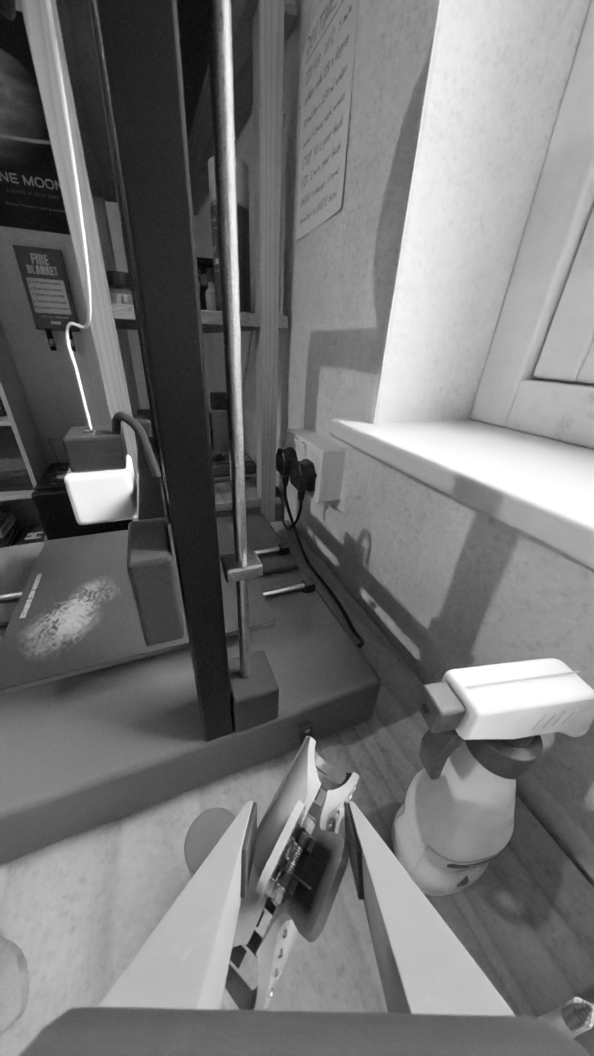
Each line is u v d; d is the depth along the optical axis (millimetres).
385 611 470
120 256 1547
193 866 177
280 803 152
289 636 357
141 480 312
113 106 97
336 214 438
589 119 317
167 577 173
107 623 316
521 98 321
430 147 313
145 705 284
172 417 142
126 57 94
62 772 239
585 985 212
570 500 229
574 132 328
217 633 209
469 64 295
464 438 379
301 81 467
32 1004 199
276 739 293
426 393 438
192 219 115
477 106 311
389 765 319
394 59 318
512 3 286
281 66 453
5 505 1824
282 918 125
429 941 82
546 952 223
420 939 82
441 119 306
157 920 229
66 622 315
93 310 501
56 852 257
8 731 262
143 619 180
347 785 161
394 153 335
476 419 474
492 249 380
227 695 241
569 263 360
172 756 253
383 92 336
